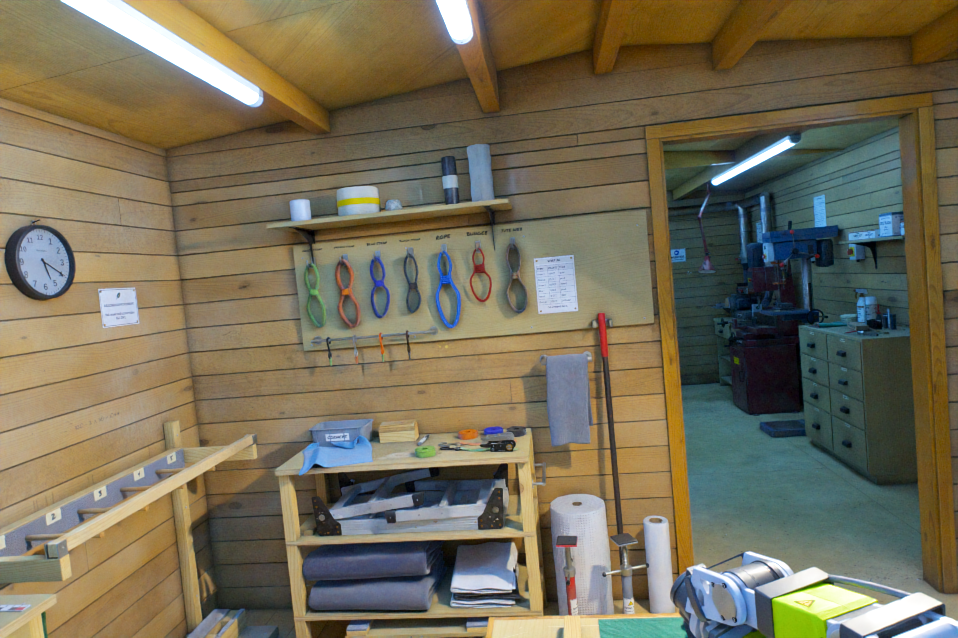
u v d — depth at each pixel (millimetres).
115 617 2281
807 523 3304
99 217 2374
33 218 2067
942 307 2469
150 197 2694
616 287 2611
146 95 2183
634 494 2678
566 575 2363
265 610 2912
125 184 2539
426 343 2744
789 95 2501
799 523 3313
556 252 2631
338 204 2559
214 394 2879
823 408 4305
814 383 4419
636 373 2644
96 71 1927
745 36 2157
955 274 2470
